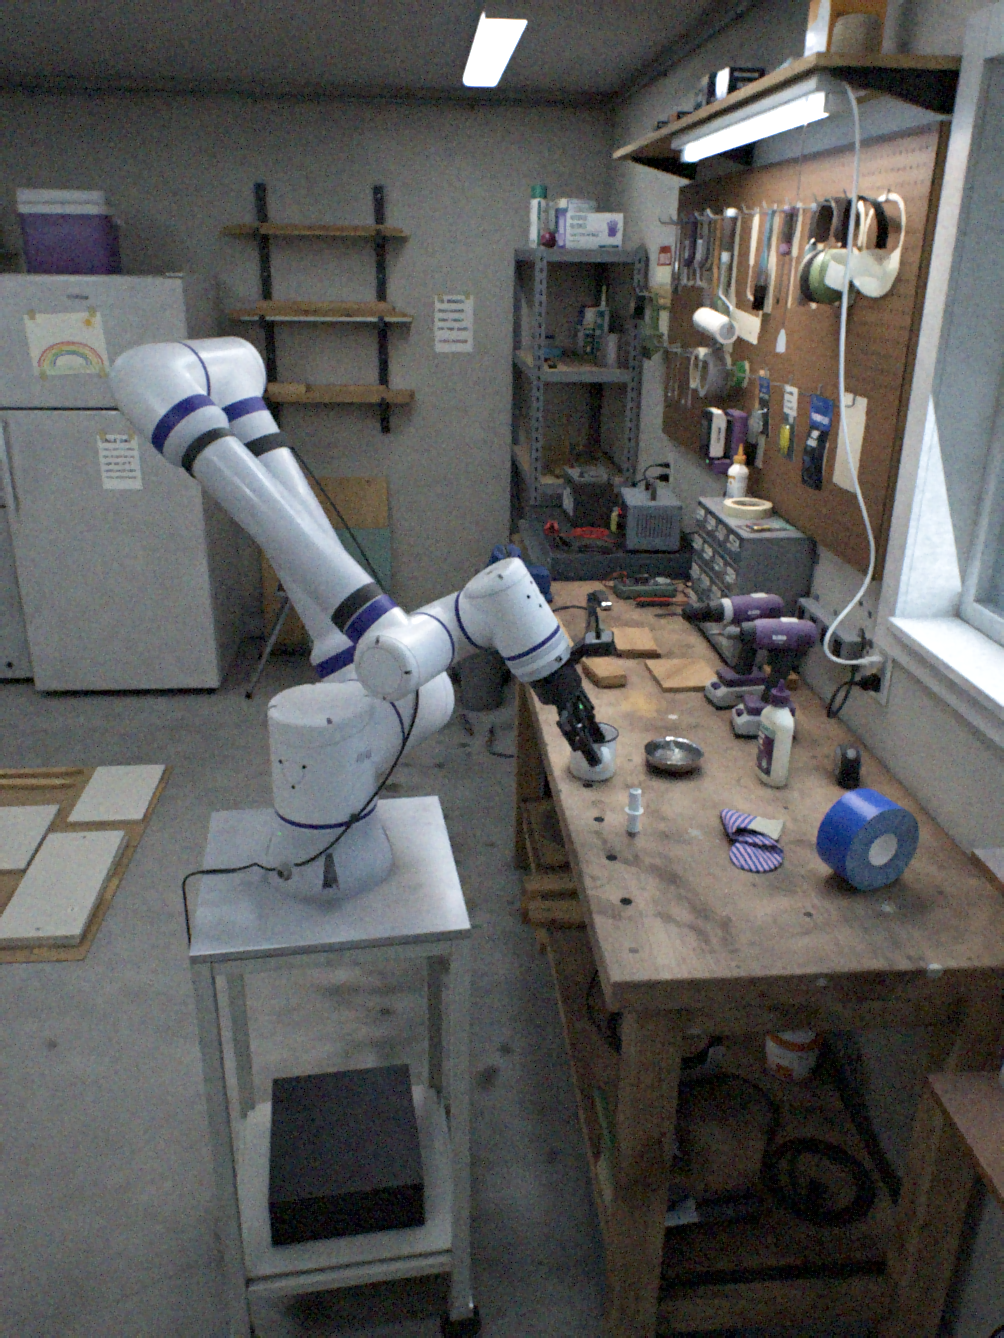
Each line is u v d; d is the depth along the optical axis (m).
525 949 2.896
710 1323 1.701
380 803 1.872
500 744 4.109
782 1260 1.730
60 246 4.039
